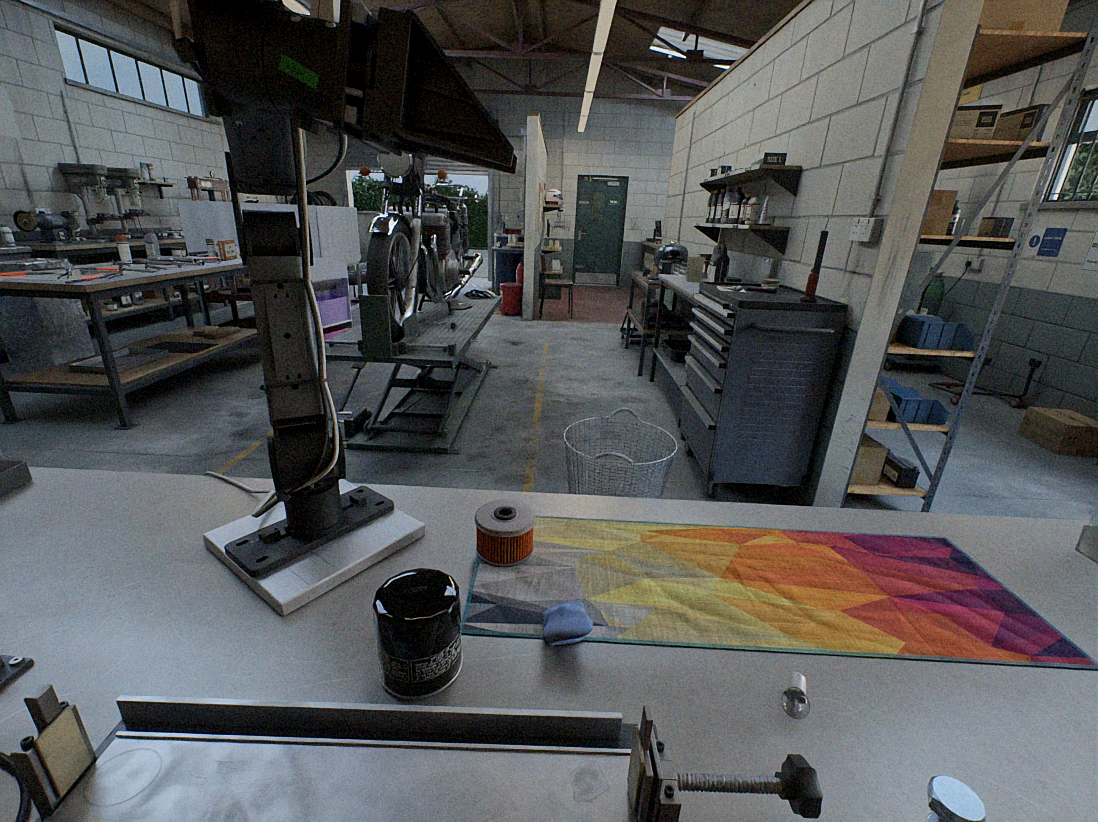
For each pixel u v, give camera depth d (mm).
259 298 573
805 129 2634
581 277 10610
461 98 323
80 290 2746
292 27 313
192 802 341
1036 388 3997
